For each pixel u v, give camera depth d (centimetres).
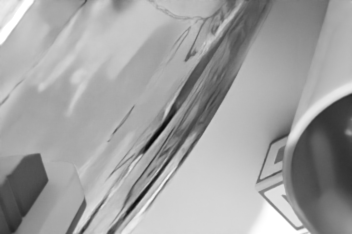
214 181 33.7
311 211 19.4
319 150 21.2
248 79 28.7
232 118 30.5
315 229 19.2
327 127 22.3
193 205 35.6
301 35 26.2
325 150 21.5
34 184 9.1
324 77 17.0
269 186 27.6
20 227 8.4
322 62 18.1
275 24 26.4
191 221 36.6
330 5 22.3
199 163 33.3
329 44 18.7
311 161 20.4
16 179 8.5
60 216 8.9
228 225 35.6
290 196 18.6
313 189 20.0
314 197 19.9
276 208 28.3
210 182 33.9
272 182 27.5
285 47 26.9
